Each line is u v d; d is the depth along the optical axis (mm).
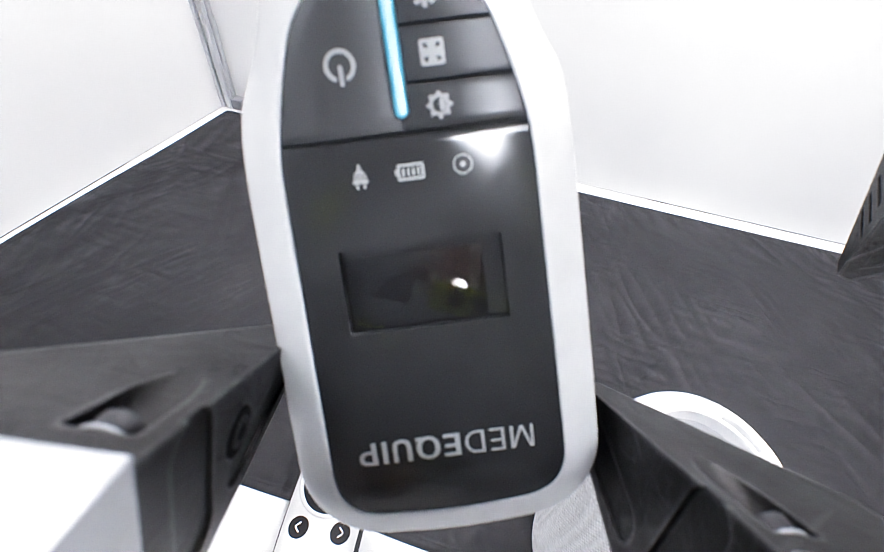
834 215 576
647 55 506
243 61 656
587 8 490
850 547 53
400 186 75
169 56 587
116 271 431
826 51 458
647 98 538
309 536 269
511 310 79
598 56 520
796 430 380
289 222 76
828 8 434
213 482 61
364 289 80
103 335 378
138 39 538
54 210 487
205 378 62
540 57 76
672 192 615
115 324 387
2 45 411
